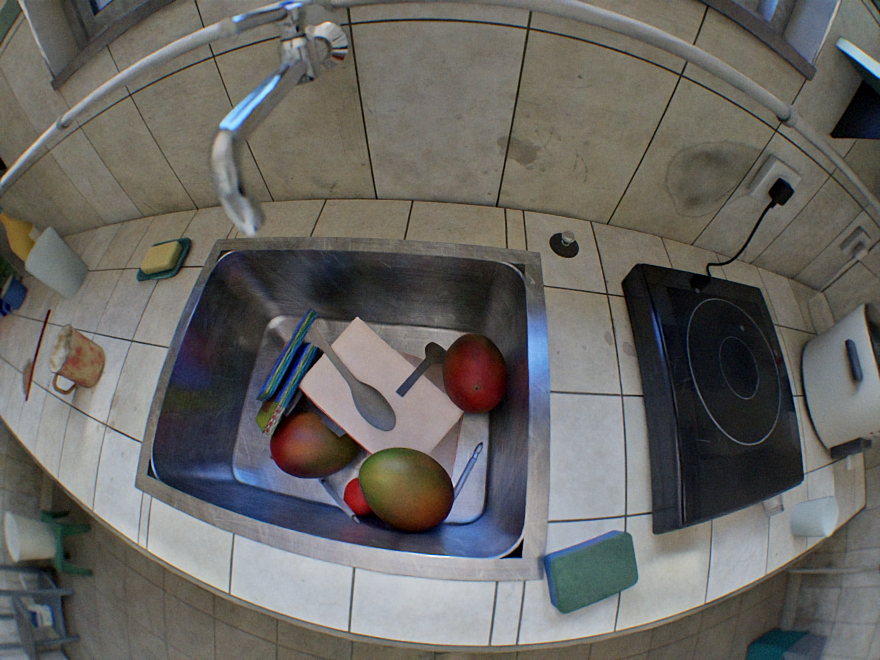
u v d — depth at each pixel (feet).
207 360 1.440
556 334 1.291
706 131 0.942
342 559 0.907
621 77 0.873
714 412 0.918
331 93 1.085
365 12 0.766
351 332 1.563
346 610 0.827
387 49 0.912
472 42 0.871
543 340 1.271
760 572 0.748
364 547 0.930
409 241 1.483
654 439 1.014
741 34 0.479
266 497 1.410
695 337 1.054
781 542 0.790
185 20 0.620
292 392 1.444
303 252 1.486
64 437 0.966
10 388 1.013
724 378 0.976
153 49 0.680
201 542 0.880
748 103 0.722
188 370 1.294
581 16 0.577
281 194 1.626
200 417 1.374
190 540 0.876
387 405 1.491
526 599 0.852
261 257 1.531
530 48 0.859
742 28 0.454
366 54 0.930
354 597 0.851
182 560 0.831
